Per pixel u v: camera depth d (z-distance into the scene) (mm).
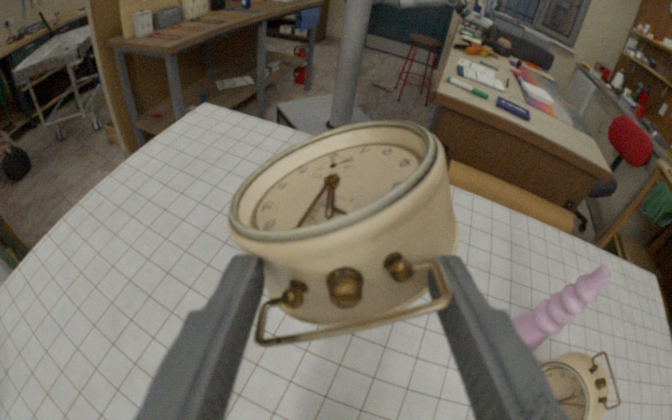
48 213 1281
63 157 1636
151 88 1610
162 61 1597
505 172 830
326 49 3569
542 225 522
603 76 2371
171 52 1034
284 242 103
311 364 308
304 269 105
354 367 312
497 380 54
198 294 346
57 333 250
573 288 259
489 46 1421
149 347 282
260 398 270
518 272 434
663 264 1256
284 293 104
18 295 258
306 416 264
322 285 108
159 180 474
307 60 2416
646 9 1655
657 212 1017
